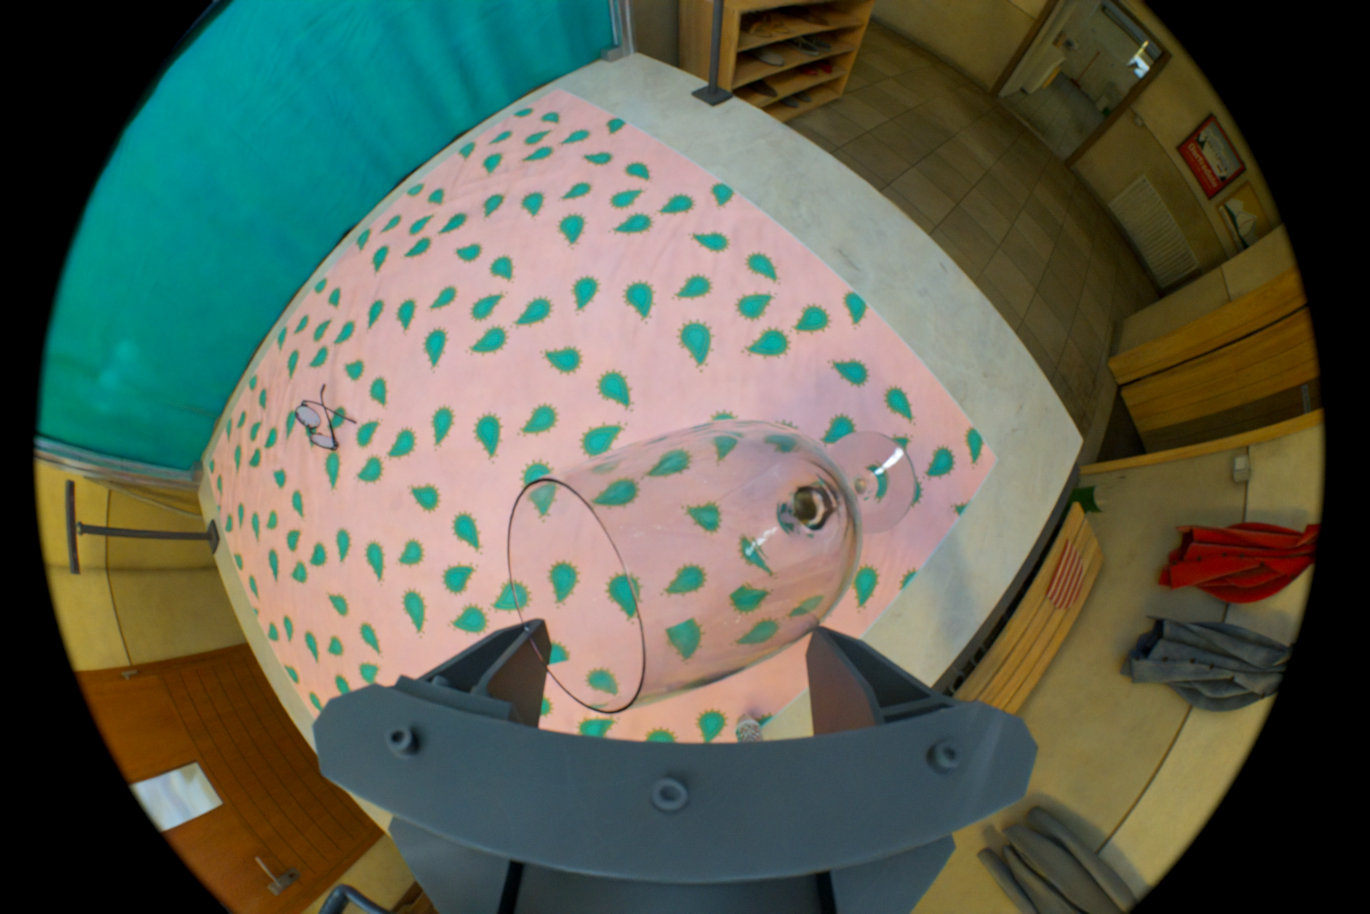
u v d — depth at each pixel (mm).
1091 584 871
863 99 1707
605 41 577
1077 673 706
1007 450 490
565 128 573
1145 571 658
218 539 455
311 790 678
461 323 515
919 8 1520
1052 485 482
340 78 276
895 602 462
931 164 1627
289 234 435
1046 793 468
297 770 697
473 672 92
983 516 477
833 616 460
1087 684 635
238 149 205
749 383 501
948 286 528
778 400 498
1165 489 714
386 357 509
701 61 1102
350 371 507
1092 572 878
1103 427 1413
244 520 469
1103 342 1491
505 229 538
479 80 494
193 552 795
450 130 561
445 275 528
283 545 465
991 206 1598
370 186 515
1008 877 283
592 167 555
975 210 1585
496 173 558
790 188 550
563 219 539
